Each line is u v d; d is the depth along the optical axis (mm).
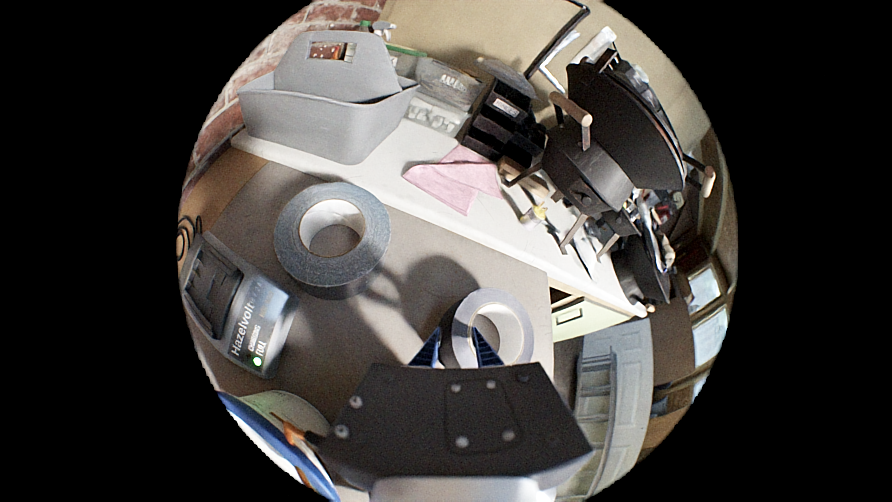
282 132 200
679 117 327
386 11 307
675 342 805
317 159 249
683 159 133
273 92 130
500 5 285
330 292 163
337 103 169
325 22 176
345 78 222
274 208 193
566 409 62
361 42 170
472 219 333
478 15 334
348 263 170
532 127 487
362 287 196
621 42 236
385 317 206
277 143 219
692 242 1188
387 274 234
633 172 226
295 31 121
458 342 181
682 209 1047
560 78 474
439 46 450
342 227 236
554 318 645
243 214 160
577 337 1644
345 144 231
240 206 160
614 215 424
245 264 109
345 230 236
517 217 403
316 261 154
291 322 144
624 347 1233
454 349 175
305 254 151
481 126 420
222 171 150
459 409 73
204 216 110
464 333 189
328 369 145
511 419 64
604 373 1209
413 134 406
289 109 166
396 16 334
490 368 106
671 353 782
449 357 184
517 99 449
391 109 265
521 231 382
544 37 358
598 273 474
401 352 192
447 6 308
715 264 746
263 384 94
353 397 70
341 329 175
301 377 125
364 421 58
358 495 60
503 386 88
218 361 63
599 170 262
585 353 1525
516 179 444
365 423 57
